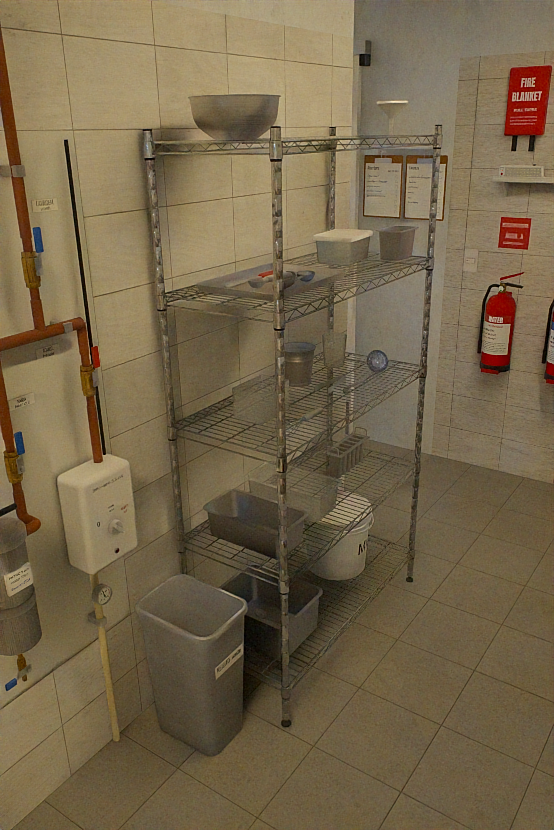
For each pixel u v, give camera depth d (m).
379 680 2.469
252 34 2.120
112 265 1.852
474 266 3.651
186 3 1.879
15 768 1.930
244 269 2.321
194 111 1.781
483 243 3.594
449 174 3.579
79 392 1.831
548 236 3.406
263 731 2.268
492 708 2.341
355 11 3.583
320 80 2.460
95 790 2.075
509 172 3.349
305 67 2.372
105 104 1.729
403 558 3.167
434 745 2.205
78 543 1.849
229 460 2.472
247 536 2.216
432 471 3.964
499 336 3.534
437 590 2.944
